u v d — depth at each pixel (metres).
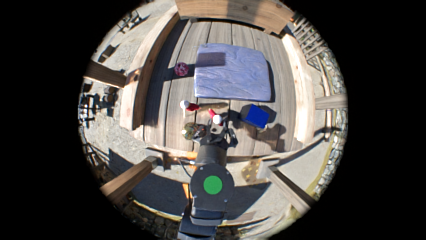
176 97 0.355
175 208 0.939
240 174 0.958
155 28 0.283
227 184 0.077
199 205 0.054
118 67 0.991
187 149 0.351
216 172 0.088
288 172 0.955
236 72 0.284
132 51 0.997
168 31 0.342
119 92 0.979
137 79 0.276
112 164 0.949
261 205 0.940
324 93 0.985
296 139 0.352
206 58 0.289
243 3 0.177
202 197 0.061
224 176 0.085
